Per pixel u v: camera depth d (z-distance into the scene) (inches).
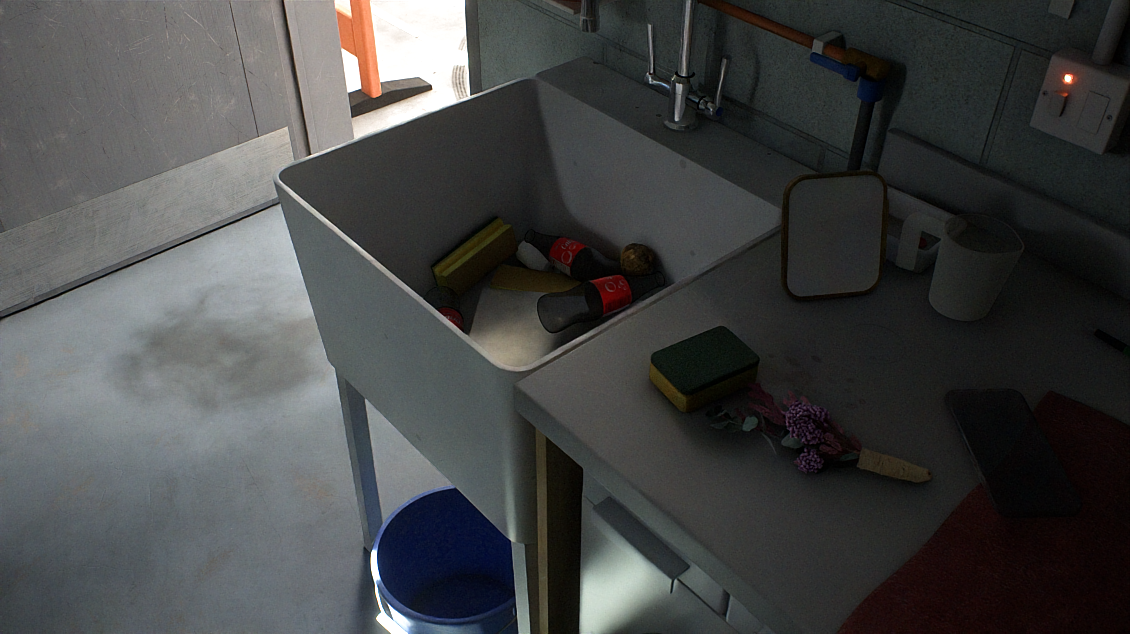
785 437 37.19
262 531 78.62
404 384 53.71
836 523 34.81
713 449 37.46
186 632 71.64
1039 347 42.08
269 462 84.19
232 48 101.36
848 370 40.89
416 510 70.24
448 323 45.47
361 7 123.07
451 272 64.74
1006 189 46.90
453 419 50.40
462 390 47.60
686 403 38.53
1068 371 40.94
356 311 54.19
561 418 38.65
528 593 55.30
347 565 76.20
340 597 74.00
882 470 36.21
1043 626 31.60
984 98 46.61
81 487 81.94
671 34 60.46
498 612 62.86
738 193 54.87
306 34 108.32
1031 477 36.33
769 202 53.43
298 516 79.80
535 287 64.89
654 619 44.41
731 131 59.32
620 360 41.25
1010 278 45.77
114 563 76.18
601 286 58.96
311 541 77.91
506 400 44.53
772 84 56.05
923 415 38.92
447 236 66.12
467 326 64.33
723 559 33.63
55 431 86.77
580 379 40.35
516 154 66.96
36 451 84.96
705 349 39.90
